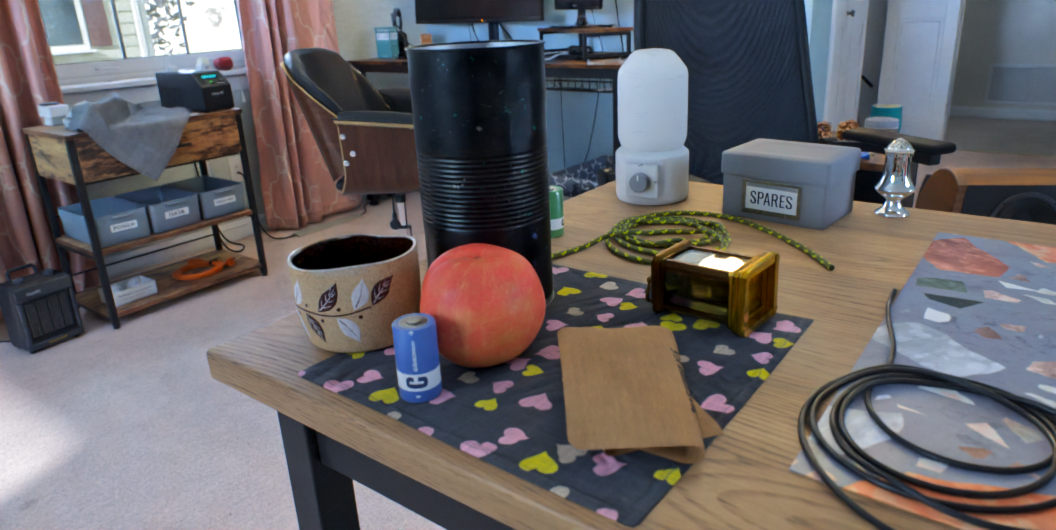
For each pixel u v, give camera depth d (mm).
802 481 347
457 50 469
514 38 3703
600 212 805
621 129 820
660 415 373
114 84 2731
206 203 2593
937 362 449
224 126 2575
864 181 1730
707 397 422
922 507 324
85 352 2227
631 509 332
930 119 4207
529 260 530
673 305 526
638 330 463
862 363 452
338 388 451
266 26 3067
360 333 484
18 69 2454
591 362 420
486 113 484
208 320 2425
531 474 360
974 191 1404
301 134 3328
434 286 442
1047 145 4492
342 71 2304
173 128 2414
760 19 1496
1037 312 512
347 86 2307
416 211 3624
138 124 2329
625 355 425
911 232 695
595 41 3423
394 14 3562
